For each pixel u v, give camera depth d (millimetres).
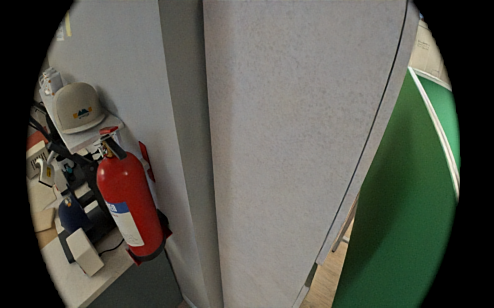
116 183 519
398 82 242
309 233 466
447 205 238
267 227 560
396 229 427
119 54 475
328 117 324
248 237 649
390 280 351
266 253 623
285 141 398
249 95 405
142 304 1024
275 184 468
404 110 730
